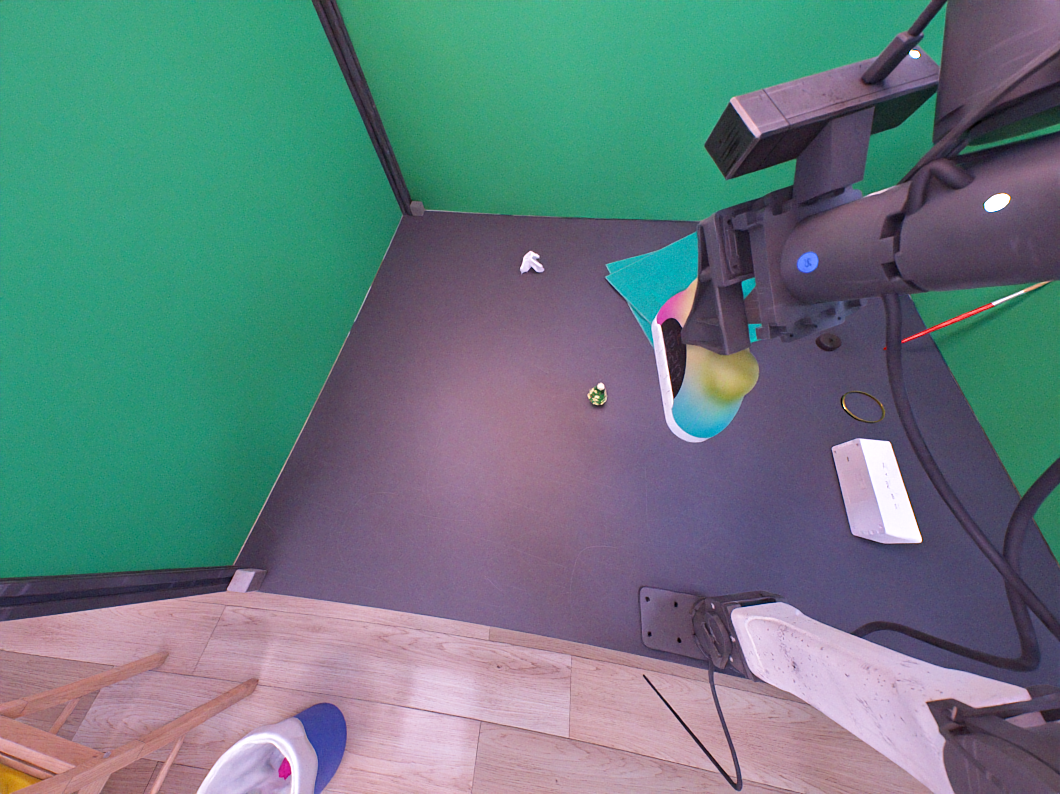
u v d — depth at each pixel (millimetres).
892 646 468
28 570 344
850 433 602
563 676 1112
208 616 1244
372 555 543
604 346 713
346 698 1117
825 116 182
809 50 599
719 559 519
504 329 747
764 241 214
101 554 394
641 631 476
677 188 817
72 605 354
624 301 769
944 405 620
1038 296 550
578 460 598
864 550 520
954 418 608
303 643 1190
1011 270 143
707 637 399
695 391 315
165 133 414
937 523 534
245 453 544
